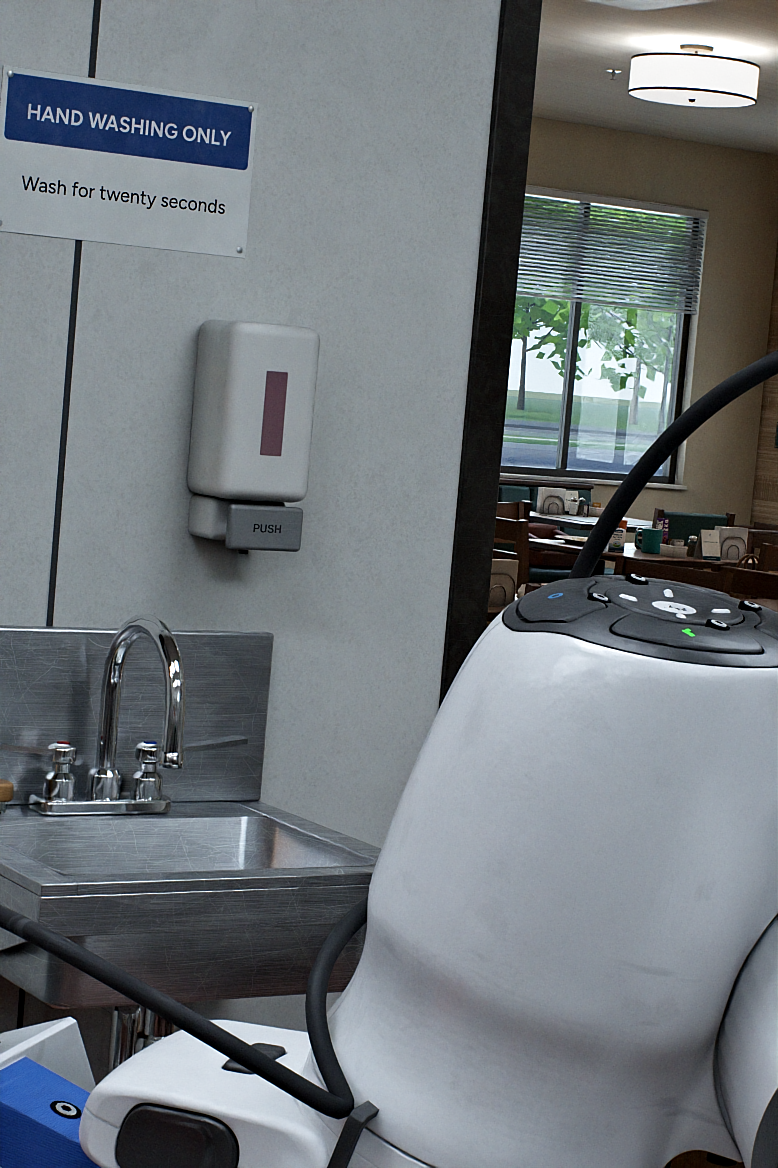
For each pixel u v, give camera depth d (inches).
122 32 104.07
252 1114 22.82
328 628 112.62
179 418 107.52
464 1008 21.61
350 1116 21.76
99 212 104.44
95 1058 108.94
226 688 109.28
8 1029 106.62
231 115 107.10
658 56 381.29
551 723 21.18
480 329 114.56
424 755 22.41
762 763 21.30
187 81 105.88
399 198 111.97
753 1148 20.39
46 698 104.85
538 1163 21.73
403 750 115.48
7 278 102.69
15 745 102.46
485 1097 21.71
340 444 111.84
